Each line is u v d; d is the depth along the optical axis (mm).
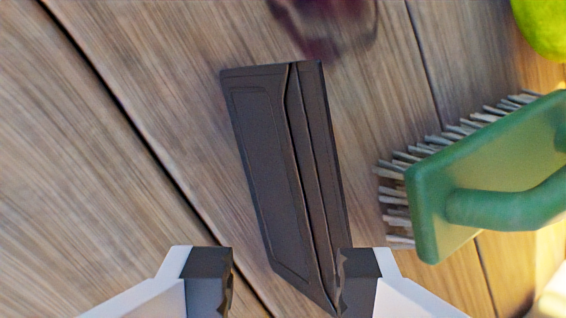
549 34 255
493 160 239
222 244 190
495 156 239
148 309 80
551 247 410
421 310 86
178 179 170
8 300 143
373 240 249
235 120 174
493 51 285
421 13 235
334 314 161
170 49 158
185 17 159
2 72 130
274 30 182
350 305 99
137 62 152
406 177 210
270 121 149
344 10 202
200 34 163
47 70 136
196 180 174
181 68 162
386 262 103
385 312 96
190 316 93
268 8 179
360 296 98
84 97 143
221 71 167
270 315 227
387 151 241
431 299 89
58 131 141
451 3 249
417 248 229
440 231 221
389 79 230
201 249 100
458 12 255
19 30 131
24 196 139
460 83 270
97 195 152
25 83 133
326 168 131
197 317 94
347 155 223
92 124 147
